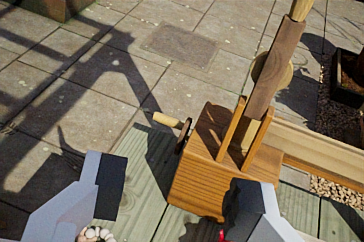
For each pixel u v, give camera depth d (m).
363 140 2.070
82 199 0.132
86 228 0.632
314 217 0.771
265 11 3.463
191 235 0.682
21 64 2.203
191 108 2.238
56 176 1.697
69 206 0.128
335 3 3.985
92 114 2.029
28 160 1.728
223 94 2.404
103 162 0.146
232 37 2.975
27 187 1.625
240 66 2.689
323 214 0.782
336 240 0.741
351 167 0.671
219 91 2.419
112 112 2.072
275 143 0.691
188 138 0.719
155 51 2.595
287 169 2.037
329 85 2.761
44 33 2.480
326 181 2.057
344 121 2.466
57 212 0.125
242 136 0.657
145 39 2.686
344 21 3.684
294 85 2.660
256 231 0.148
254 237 0.149
